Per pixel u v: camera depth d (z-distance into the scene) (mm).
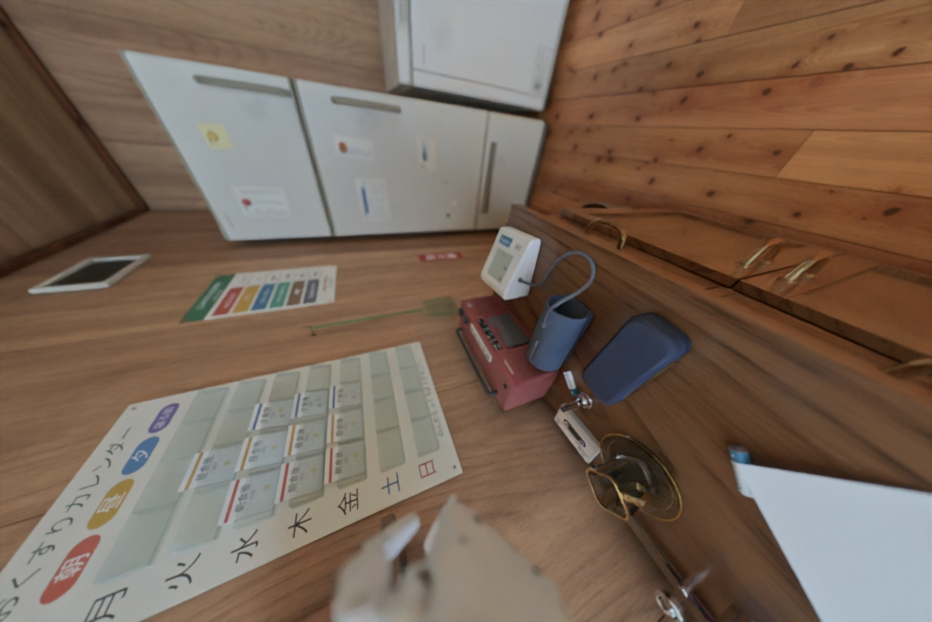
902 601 174
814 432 202
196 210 1405
